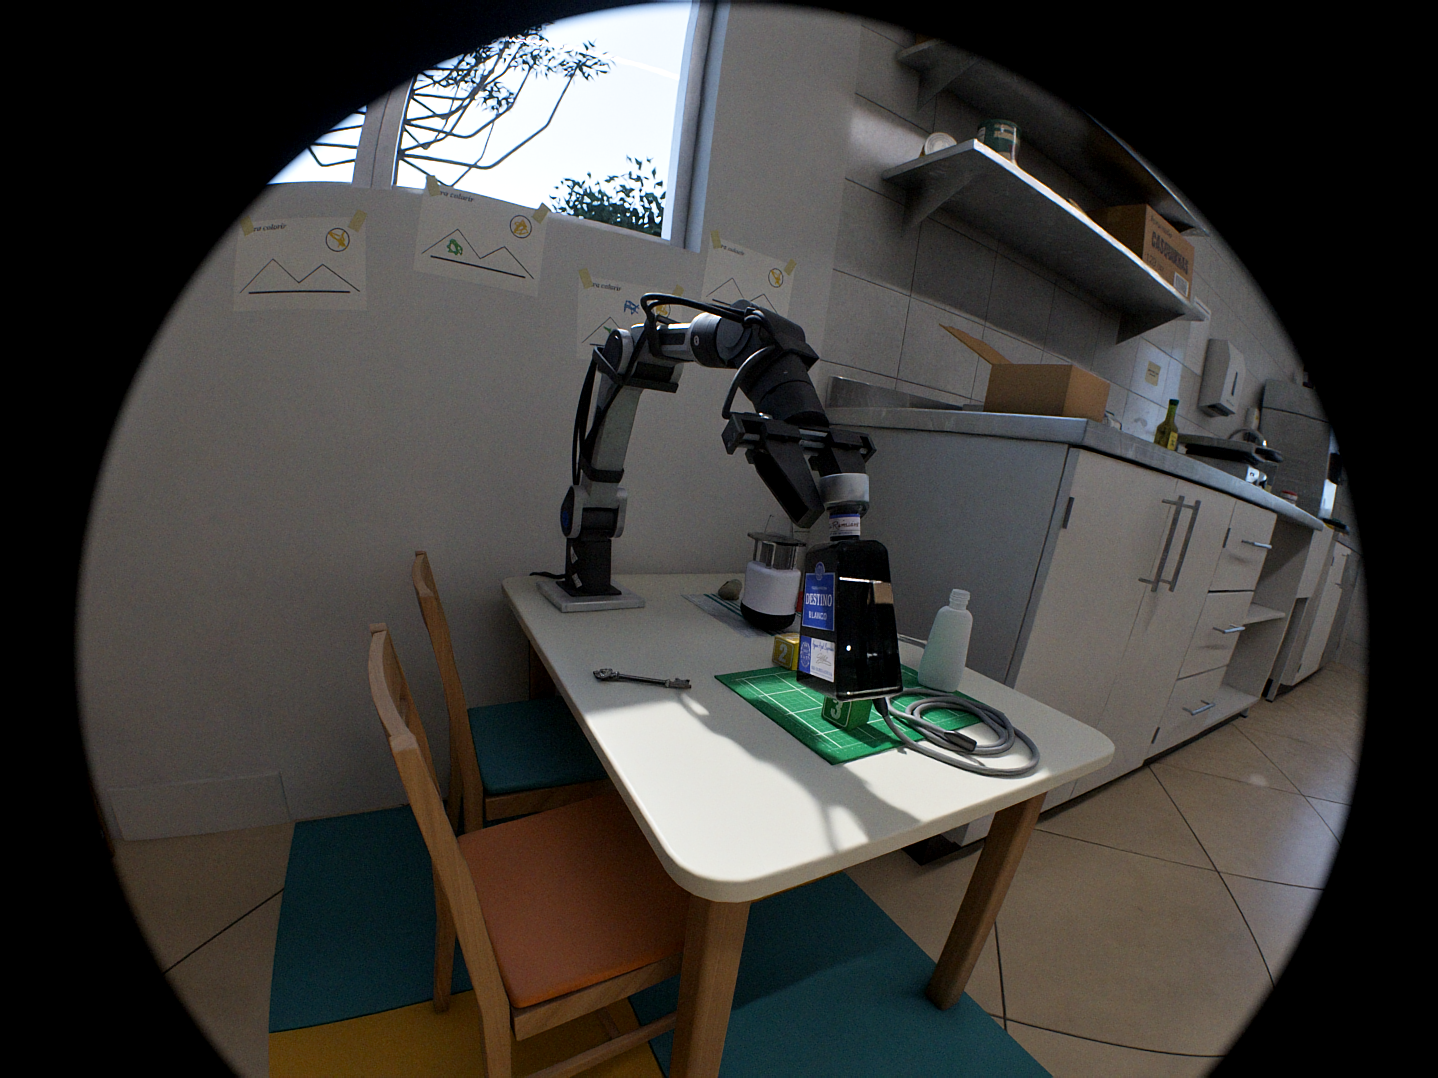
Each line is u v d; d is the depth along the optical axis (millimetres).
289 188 697
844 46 1000
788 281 1157
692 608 993
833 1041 769
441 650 677
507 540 1079
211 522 824
